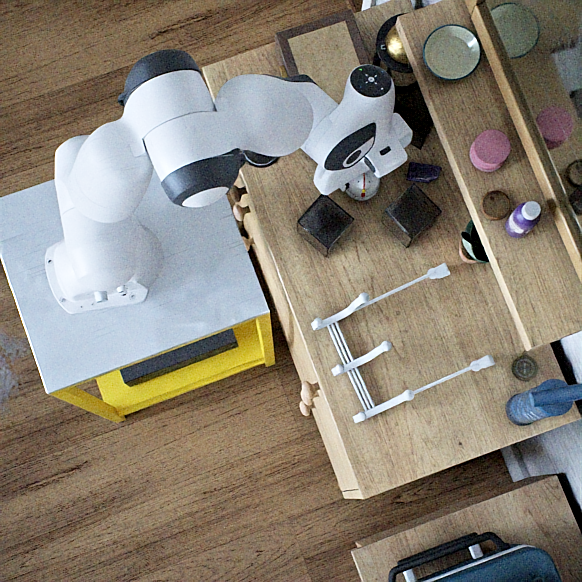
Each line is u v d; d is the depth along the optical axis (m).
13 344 2.934
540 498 2.378
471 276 2.095
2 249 2.105
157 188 2.128
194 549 2.843
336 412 2.048
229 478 2.875
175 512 2.859
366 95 1.772
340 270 2.096
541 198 1.853
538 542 2.361
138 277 2.011
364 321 2.078
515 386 2.058
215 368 2.775
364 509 2.863
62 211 1.748
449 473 2.880
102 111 3.050
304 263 2.098
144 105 1.476
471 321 2.079
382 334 2.074
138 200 1.596
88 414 2.903
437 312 2.082
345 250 2.103
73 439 2.891
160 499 2.865
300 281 2.091
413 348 2.070
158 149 1.470
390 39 2.045
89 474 2.875
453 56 1.890
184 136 1.455
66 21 3.094
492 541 2.361
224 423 2.900
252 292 2.093
